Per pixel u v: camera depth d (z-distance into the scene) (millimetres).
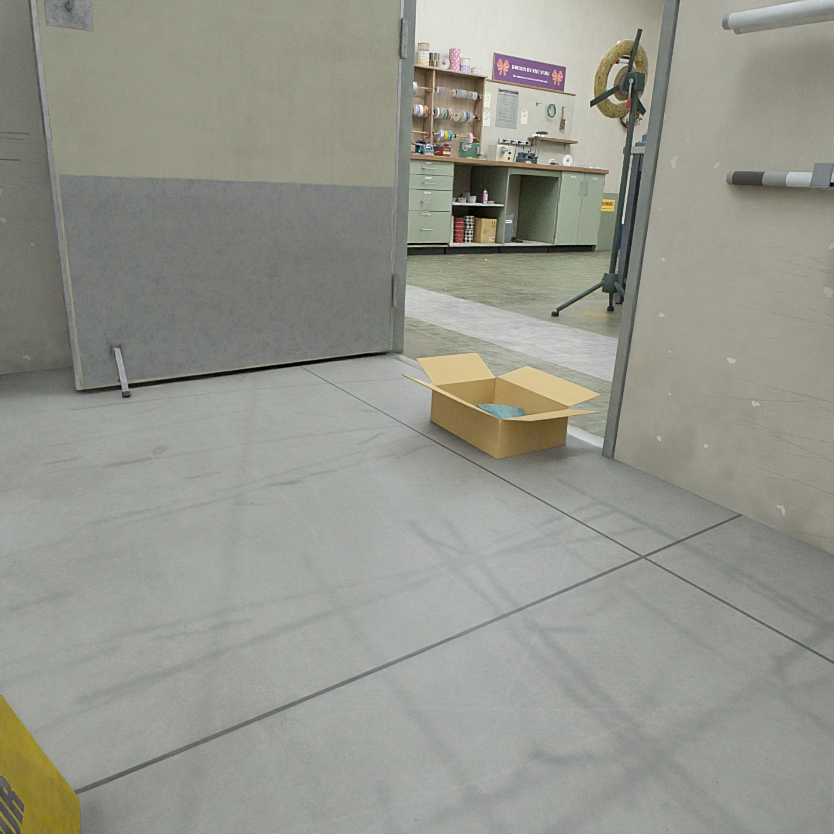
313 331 2338
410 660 922
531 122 7273
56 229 1778
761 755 784
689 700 869
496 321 3322
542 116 7334
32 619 964
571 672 912
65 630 945
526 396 1847
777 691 890
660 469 1551
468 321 3289
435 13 6263
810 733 820
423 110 6327
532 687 881
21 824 538
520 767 756
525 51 6970
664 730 817
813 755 786
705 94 1319
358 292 2401
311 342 2346
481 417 1659
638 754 780
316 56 2059
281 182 2111
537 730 810
